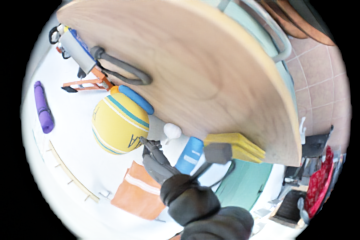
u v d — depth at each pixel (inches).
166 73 3.15
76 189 6.31
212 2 2.92
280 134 2.26
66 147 8.33
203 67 2.12
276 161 4.55
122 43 2.51
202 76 2.42
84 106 12.11
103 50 3.44
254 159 3.95
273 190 28.43
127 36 2.09
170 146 16.81
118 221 8.16
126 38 2.19
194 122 6.69
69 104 10.29
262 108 2.04
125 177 10.78
